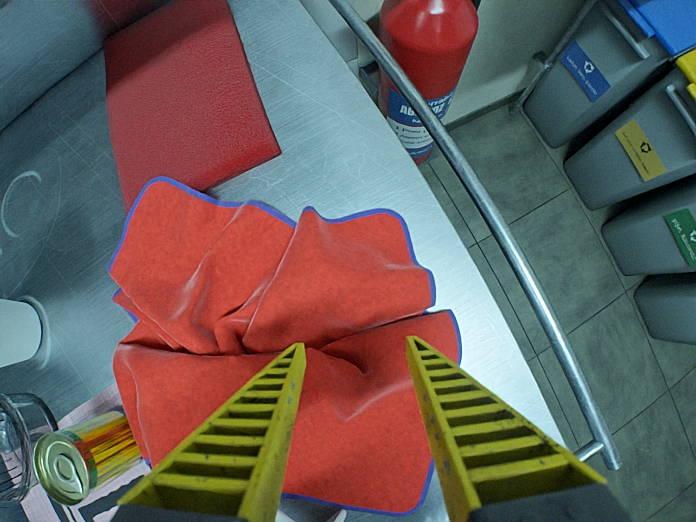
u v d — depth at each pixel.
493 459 0.081
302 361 0.153
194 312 0.224
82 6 0.244
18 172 0.289
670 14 0.520
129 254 0.256
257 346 0.226
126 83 0.276
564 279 1.077
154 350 0.223
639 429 0.989
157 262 0.254
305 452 0.235
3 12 0.205
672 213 0.730
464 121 1.134
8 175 0.291
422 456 0.229
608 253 1.073
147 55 0.278
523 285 0.266
